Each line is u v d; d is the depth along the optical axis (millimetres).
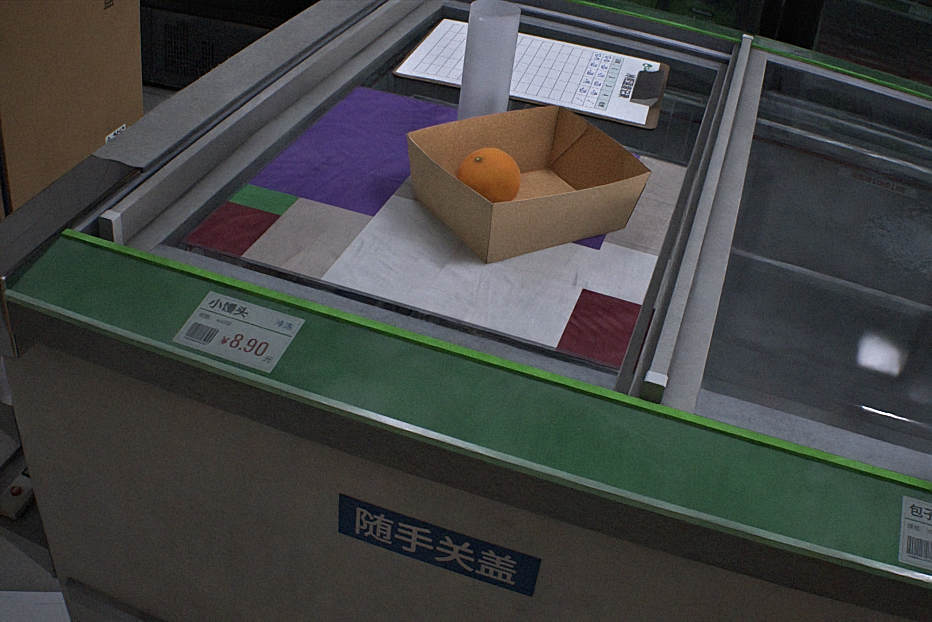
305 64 1084
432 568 772
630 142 1430
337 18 1220
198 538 854
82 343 718
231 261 1092
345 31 1179
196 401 755
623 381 753
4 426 882
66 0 2010
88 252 763
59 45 2040
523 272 857
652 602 717
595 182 962
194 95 1001
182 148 918
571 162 986
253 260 826
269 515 802
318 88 1112
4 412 869
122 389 778
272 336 711
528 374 699
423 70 1178
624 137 1428
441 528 742
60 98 2106
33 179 2098
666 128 1400
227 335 708
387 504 747
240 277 803
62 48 2054
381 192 939
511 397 686
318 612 856
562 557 719
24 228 770
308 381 683
